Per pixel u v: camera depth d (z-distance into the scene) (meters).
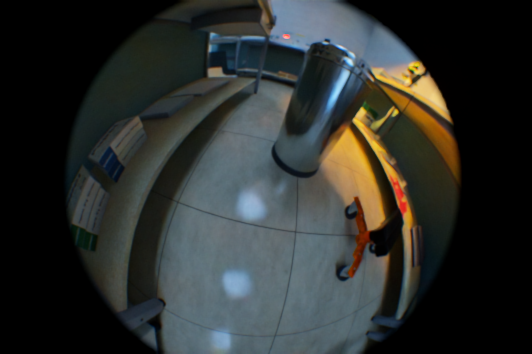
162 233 0.285
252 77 1.793
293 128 0.370
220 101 0.458
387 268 0.291
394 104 0.496
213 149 0.517
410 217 0.331
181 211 0.346
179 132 0.299
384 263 0.315
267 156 0.549
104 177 0.139
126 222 0.129
